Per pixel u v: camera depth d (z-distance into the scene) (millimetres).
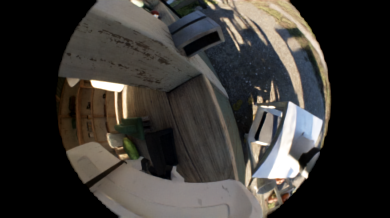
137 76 103
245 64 886
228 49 976
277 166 145
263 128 527
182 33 93
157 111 212
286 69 570
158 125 210
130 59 69
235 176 121
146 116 233
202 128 162
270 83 732
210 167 149
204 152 157
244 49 876
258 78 815
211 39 106
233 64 955
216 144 149
